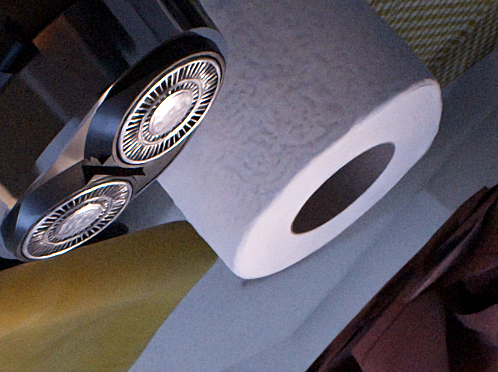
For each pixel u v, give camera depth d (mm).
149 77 187
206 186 410
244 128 392
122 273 534
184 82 195
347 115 383
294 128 386
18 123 191
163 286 570
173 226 572
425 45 682
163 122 200
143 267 544
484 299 825
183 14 190
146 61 187
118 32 186
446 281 686
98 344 612
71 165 197
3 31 184
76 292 512
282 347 1160
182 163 414
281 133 388
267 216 401
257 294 924
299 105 386
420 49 682
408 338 724
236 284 860
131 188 214
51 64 187
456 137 922
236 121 393
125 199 218
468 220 732
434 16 651
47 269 505
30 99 189
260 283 902
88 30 186
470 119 904
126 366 638
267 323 1031
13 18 189
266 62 391
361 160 456
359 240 998
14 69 189
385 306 756
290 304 1028
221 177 402
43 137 190
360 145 402
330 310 1106
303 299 1045
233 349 1028
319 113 385
